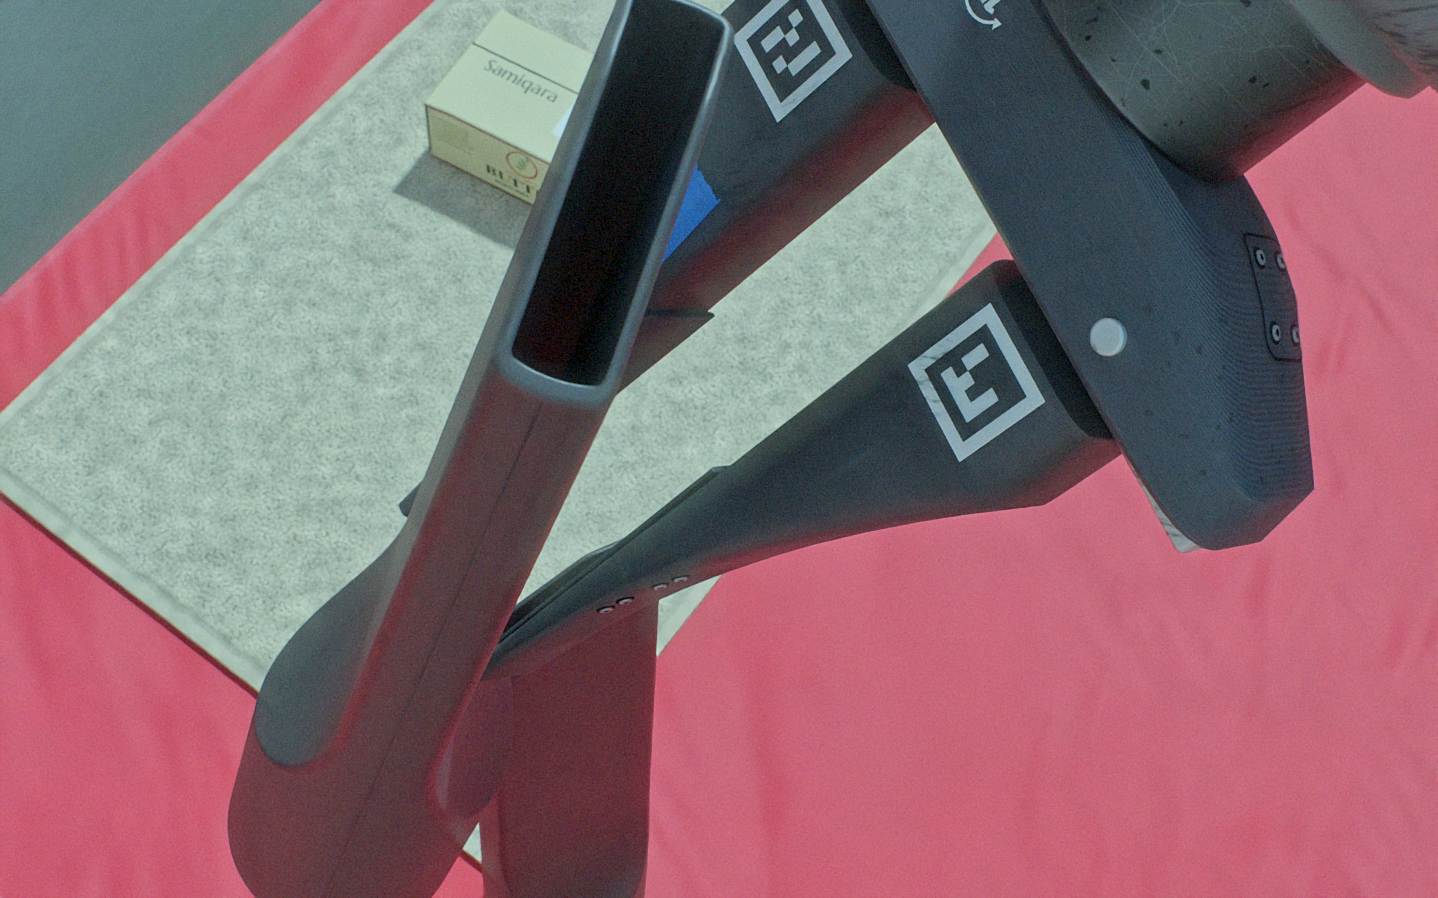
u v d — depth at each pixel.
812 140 0.318
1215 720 0.791
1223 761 0.782
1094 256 0.279
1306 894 0.759
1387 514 0.843
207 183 0.873
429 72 0.906
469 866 0.738
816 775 0.766
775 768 0.766
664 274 0.339
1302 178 0.926
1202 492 0.273
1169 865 0.760
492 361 0.230
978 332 0.296
